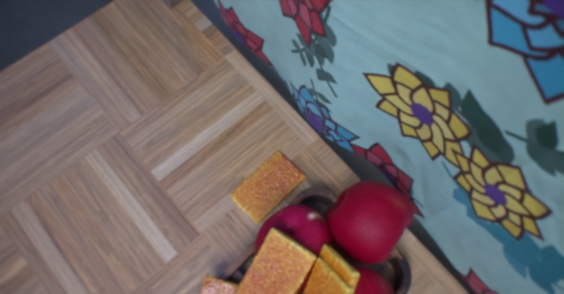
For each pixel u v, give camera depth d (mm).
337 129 521
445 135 378
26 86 568
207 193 529
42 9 1571
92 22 602
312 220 431
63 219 514
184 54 590
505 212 362
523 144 297
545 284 376
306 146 552
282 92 806
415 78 361
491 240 407
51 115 556
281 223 438
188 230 514
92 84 572
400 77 372
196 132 554
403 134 441
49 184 527
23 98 563
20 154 538
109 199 523
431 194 457
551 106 259
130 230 512
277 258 406
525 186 321
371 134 486
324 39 400
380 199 419
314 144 553
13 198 520
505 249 395
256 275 413
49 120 554
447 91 342
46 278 492
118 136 549
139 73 579
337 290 374
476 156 352
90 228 511
